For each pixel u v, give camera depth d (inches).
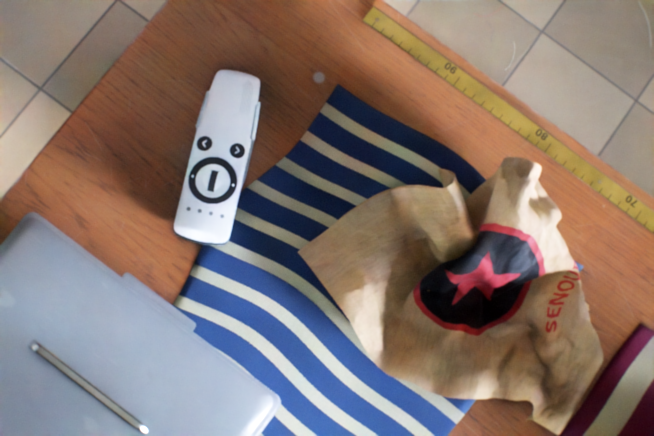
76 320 35.77
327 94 41.42
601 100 79.53
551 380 38.51
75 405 35.23
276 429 38.76
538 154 41.62
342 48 41.84
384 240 39.59
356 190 40.75
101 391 35.12
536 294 39.94
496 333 39.17
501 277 38.75
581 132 78.90
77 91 76.54
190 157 39.62
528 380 37.98
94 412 35.24
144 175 40.25
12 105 75.98
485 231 37.81
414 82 41.80
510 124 41.70
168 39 41.36
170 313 36.76
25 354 35.42
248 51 41.52
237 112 39.98
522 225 37.78
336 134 41.10
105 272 36.26
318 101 41.34
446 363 38.81
